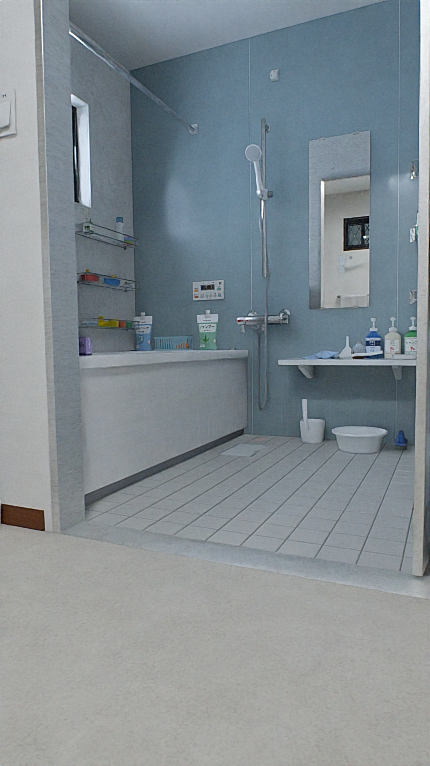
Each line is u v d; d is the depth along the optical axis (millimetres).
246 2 2538
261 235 2834
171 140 3079
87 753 656
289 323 2793
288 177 2803
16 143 1405
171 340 3091
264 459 2355
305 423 2677
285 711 729
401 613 990
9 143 1416
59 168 1411
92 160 2853
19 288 1440
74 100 2743
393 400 2665
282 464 2248
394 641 897
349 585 1111
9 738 682
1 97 1406
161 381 2099
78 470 1512
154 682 797
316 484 1919
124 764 638
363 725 698
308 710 730
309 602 1040
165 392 2131
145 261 3219
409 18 2492
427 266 1066
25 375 1456
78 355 1502
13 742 675
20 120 1394
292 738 677
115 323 2952
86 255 2825
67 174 1441
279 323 2796
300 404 2874
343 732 686
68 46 1431
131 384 1900
